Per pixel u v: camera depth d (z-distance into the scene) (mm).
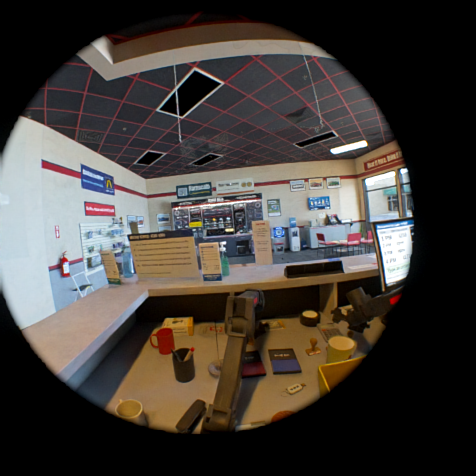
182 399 557
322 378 406
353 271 861
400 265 664
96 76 2229
